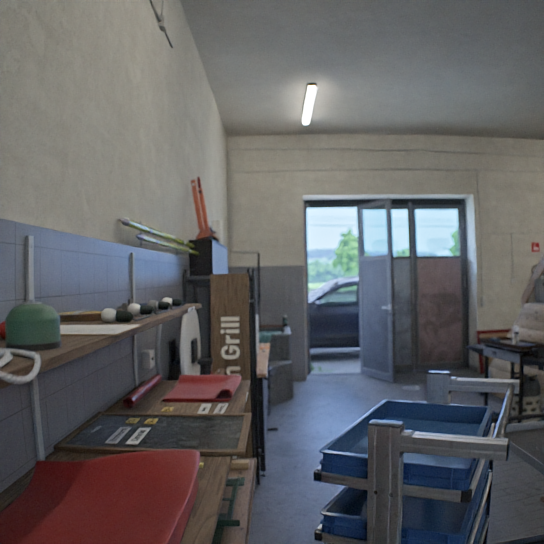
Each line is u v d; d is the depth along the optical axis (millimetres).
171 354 2980
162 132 3037
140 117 2511
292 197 7328
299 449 4268
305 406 5755
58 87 1477
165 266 3076
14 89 1186
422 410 1716
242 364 3504
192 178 4189
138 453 1136
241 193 7316
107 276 1980
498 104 5872
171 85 3281
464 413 1643
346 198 7653
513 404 4230
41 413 1322
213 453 1385
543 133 7054
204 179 4915
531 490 3064
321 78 5172
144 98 2580
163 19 2836
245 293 3581
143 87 2551
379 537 1132
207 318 3616
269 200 7320
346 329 8779
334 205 7686
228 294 3578
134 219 2420
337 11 3723
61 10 1432
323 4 3611
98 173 1896
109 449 1379
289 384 6110
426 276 7697
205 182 4985
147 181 2678
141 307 1684
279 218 7315
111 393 1963
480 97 5655
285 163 7341
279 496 3290
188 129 3986
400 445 1116
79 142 1687
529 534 2475
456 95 5626
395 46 4362
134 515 926
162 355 2816
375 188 7354
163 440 1495
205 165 4992
